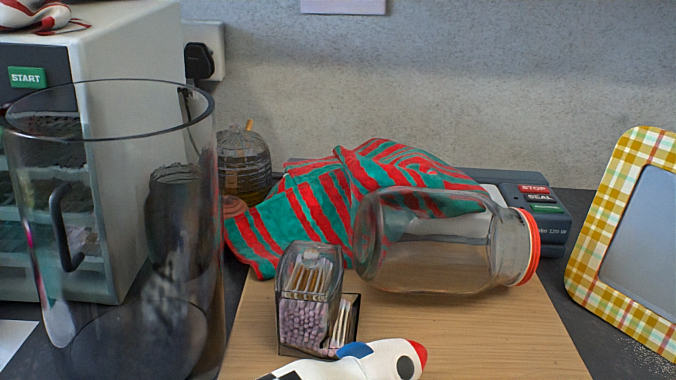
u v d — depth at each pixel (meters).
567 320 0.610
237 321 0.545
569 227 0.697
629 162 0.585
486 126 0.894
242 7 0.821
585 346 0.573
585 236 0.626
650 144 0.567
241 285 0.636
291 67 0.859
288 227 0.679
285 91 0.876
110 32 0.515
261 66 0.858
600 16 0.817
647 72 0.849
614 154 0.598
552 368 0.509
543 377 0.498
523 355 0.523
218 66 0.823
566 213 0.699
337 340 0.512
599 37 0.830
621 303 0.594
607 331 0.597
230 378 0.477
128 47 0.559
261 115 0.894
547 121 0.888
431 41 0.836
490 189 0.753
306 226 0.677
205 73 0.804
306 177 0.712
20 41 0.460
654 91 0.862
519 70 0.853
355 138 0.906
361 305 0.578
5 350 0.524
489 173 0.792
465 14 0.818
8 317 0.566
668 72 0.849
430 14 0.820
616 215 0.597
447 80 0.862
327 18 0.826
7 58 0.464
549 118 0.886
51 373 0.501
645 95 0.865
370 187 0.604
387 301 0.587
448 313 0.574
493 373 0.499
